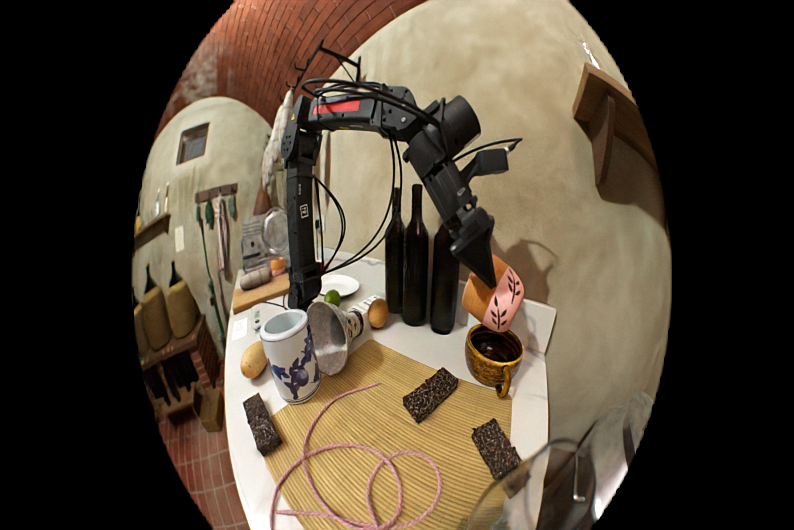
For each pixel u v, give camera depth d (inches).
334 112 9.16
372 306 18.14
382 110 8.17
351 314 15.63
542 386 9.38
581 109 5.02
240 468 3.41
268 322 9.18
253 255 26.85
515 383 10.48
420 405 9.22
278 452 5.54
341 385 10.95
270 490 3.55
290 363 8.24
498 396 9.30
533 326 13.25
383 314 17.80
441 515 4.16
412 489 5.41
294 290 13.12
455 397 10.24
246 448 4.67
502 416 8.25
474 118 6.93
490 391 10.22
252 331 14.55
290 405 8.52
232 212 44.39
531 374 10.81
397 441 7.73
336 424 8.24
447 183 8.30
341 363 12.01
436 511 4.36
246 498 2.24
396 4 12.53
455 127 7.31
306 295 13.54
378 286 26.90
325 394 10.02
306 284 13.41
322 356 12.93
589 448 3.42
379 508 4.54
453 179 8.25
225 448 17.46
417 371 12.60
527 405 8.47
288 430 6.97
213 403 25.75
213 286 37.78
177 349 15.32
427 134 7.94
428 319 19.83
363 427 8.35
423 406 9.14
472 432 7.81
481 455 6.39
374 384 11.13
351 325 13.88
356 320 15.53
